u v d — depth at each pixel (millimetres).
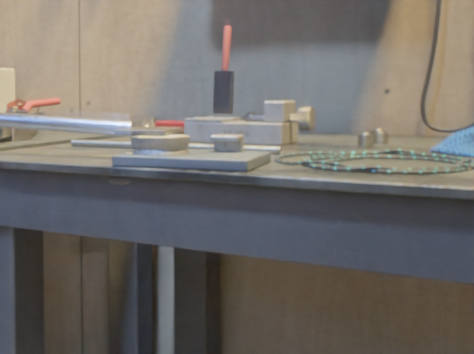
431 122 1205
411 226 629
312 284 1328
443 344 1210
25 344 913
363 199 650
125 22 1521
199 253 1345
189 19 1440
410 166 747
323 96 1301
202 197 737
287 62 1334
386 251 641
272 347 1376
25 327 912
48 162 831
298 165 769
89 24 1571
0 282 902
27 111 1193
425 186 610
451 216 611
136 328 1429
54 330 1663
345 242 660
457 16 1176
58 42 1619
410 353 1239
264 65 1359
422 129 1213
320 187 659
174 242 757
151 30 1488
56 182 839
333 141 1088
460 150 833
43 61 1645
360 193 651
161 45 1477
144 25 1496
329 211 667
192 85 1443
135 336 1431
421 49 1208
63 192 834
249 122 1064
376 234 645
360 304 1282
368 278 1272
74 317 1630
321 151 927
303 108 1031
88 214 816
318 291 1322
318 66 1303
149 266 1462
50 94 1638
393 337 1254
